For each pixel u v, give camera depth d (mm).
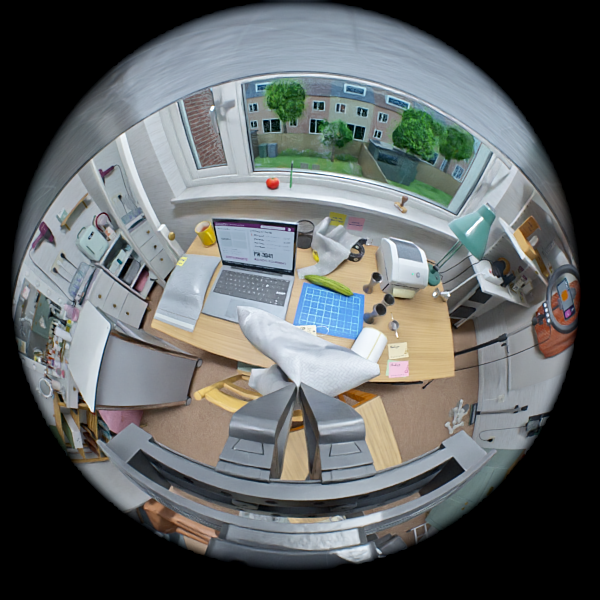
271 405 68
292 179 615
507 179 193
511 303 684
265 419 52
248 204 698
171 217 811
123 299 928
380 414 407
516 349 495
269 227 495
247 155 569
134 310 1059
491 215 164
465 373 955
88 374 248
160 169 510
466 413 702
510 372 478
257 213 741
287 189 638
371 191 621
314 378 120
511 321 641
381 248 622
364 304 577
